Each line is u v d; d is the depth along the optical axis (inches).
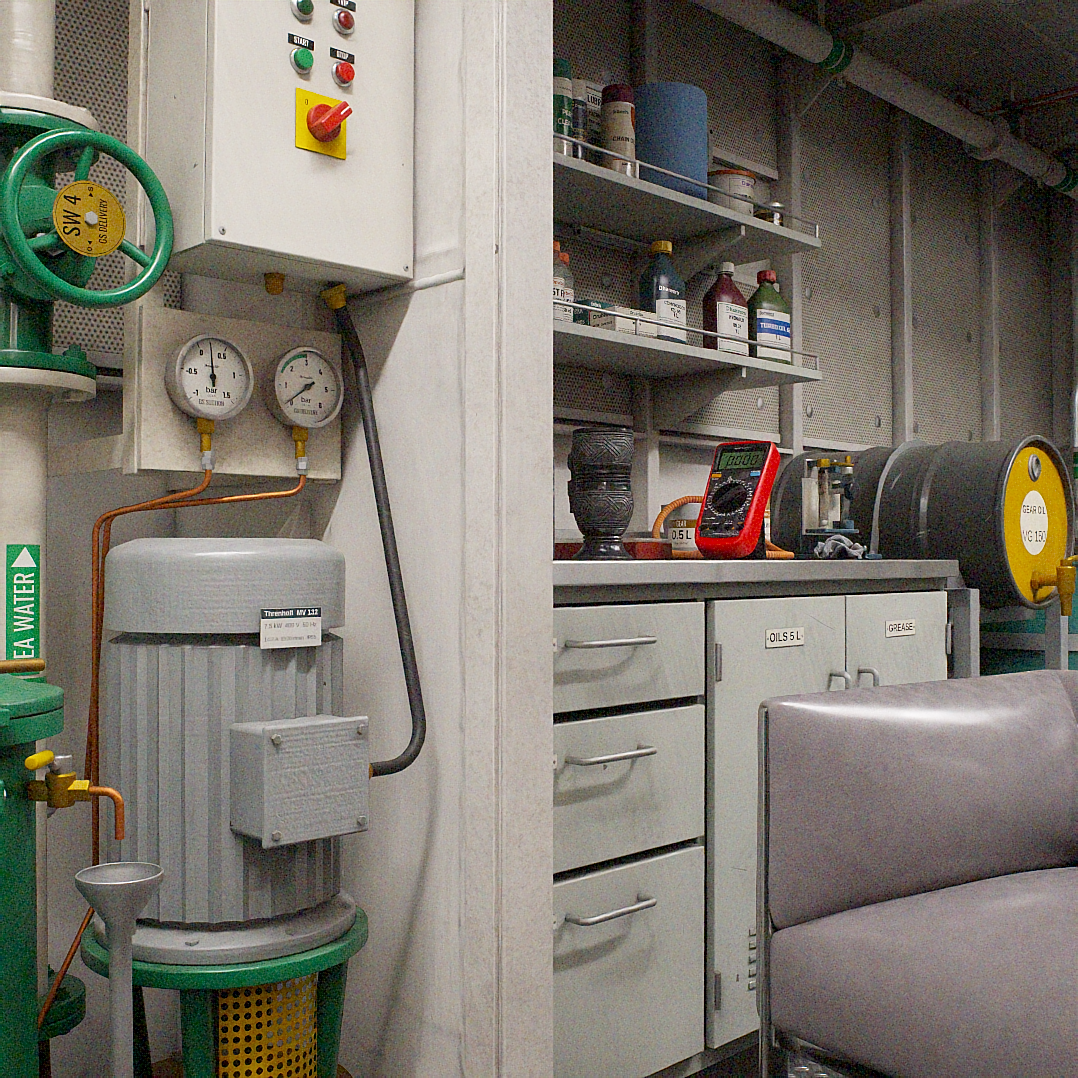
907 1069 53.52
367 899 60.21
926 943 54.90
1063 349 162.45
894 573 89.07
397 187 56.74
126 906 43.20
